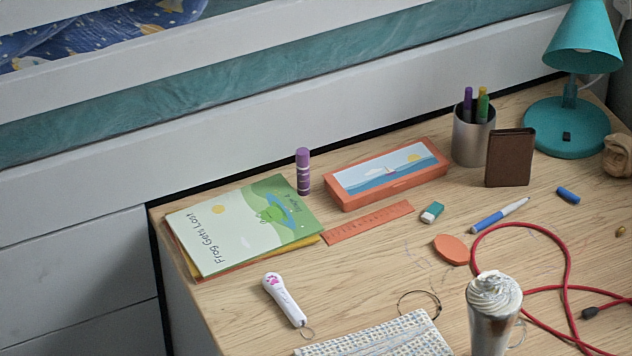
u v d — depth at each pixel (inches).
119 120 73.59
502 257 75.50
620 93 89.57
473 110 81.58
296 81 78.46
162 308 107.59
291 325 71.82
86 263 78.47
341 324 71.81
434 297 73.21
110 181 75.06
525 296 73.13
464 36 81.00
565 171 81.10
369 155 82.63
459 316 72.09
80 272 78.74
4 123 69.81
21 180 72.10
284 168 81.84
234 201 78.57
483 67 82.80
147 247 79.89
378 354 69.11
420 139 82.05
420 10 78.33
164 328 105.91
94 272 79.27
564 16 74.86
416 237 76.90
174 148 75.60
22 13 65.20
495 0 81.02
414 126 84.75
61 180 73.38
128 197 76.49
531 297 73.06
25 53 69.29
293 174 81.39
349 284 74.10
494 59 82.77
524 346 70.34
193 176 77.72
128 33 70.59
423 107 82.74
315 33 74.67
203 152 76.82
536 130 82.98
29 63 69.20
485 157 81.10
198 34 70.97
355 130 81.34
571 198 78.67
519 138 77.36
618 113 90.60
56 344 81.90
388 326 71.10
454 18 80.27
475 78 83.13
